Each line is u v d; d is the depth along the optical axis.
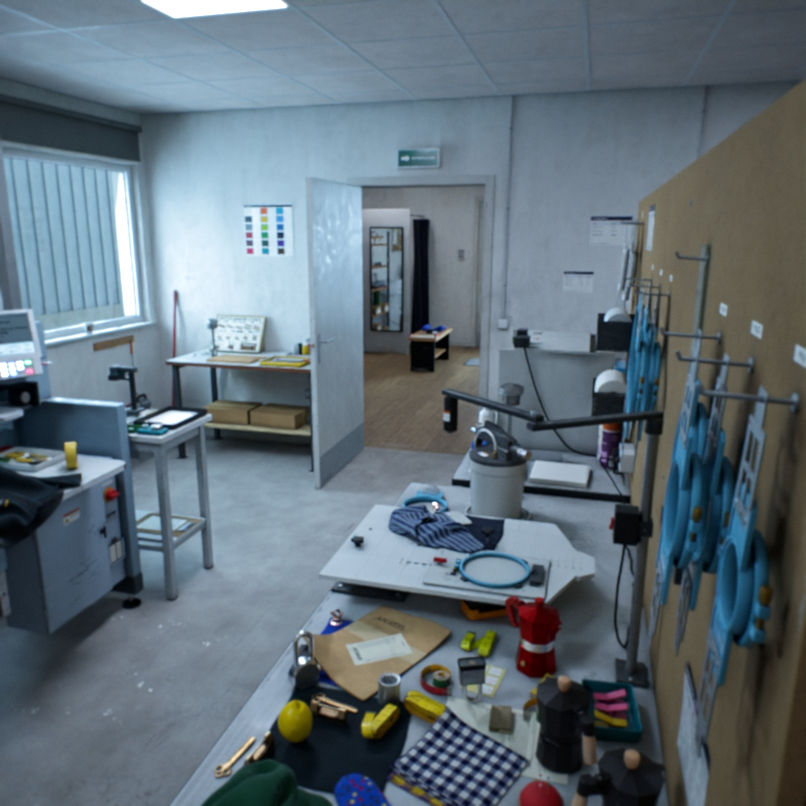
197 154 5.580
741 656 0.719
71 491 2.597
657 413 1.300
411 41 3.475
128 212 5.698
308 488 4.890
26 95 4.518
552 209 4.943
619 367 4.562
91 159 5.196
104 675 2.820
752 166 0.828
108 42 3.500
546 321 5.137
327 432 4.925
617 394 2.406
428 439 6.058
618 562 1.942
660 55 3.740
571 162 4.837
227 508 4.533
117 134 5.363
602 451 2.639
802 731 0.554
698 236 1.226
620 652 1.524
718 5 2.919
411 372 8.977
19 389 2.951
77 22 3.168
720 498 0.758
